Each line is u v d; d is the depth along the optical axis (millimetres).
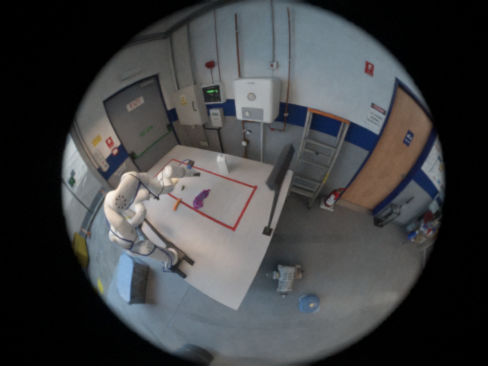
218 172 1153
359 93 590
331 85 694
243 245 722
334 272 1066
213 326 666
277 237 1485
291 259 1279
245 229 793
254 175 1110
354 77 502
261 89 794
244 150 1816
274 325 698
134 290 600
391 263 783
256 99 883
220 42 632
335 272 1062
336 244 1317
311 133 1179
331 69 569
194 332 533
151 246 423
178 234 756
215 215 865
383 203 1258
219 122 1476
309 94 870
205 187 1039
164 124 1574
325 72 622
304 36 396
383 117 576
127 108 815
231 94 1181
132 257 950
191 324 626
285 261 1270
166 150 1828
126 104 765
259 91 814
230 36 557
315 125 1088
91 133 372
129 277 656
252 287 1076
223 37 572
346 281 929
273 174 270
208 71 983
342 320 505
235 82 808
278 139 1433
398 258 757
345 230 1426
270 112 939
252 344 481
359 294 710
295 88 883
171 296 870
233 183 1058
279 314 807
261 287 1072
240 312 847
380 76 303
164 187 544
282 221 1628
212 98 1213
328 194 1714
